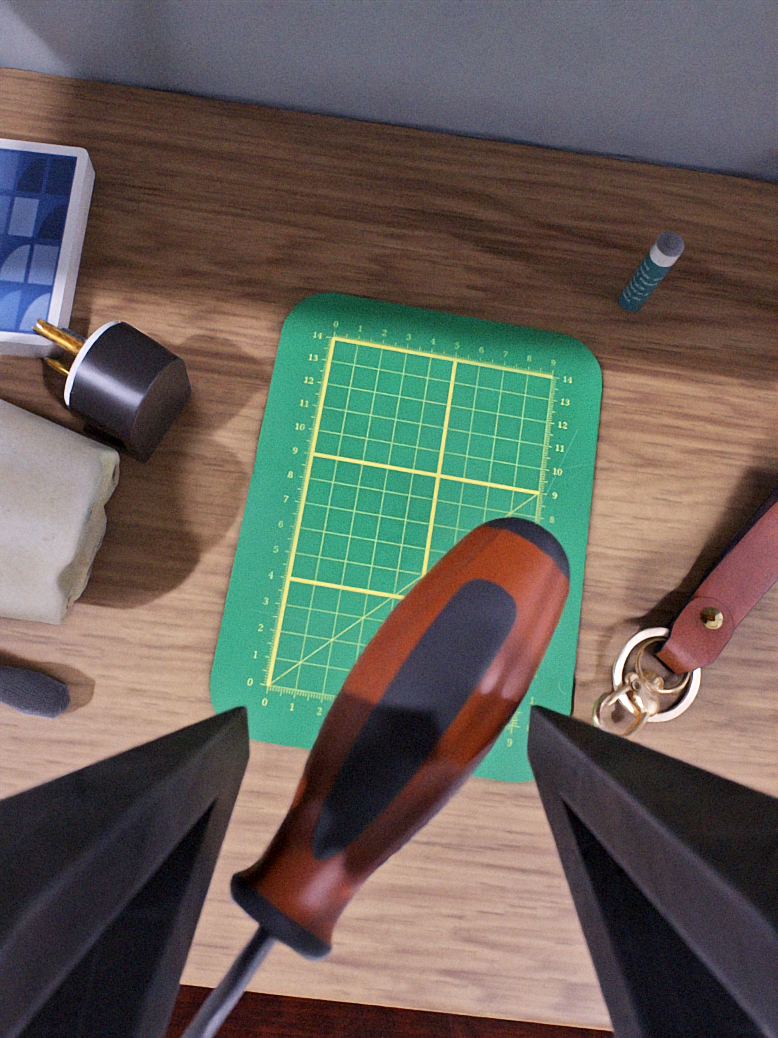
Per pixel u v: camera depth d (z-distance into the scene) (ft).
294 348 1.118
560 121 1.200
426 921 0.968
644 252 1.202
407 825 0.411
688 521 1.108
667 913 0.289
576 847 0.388
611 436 1.130
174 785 0.348
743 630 1.077
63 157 1.127
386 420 1.102
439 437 1.102
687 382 1.157
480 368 1.130
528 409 1.120
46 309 1.074
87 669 1.009
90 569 1.024
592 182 1.224
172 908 0.363
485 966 0.961
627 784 0.331
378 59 1.130
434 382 1.120
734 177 1.245
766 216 1.231
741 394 1.158
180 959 0.366
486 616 0.424
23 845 0.274
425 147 1.219
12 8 1.119
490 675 0.417
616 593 1.078
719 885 0.250
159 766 0.357
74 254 1.111
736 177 1.245
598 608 1.071
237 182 1.183
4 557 0.835
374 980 0.949
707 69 1.084
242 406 1.103
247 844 0.974
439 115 1.215
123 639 1.020
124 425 0.956
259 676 1.012
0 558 0.835
